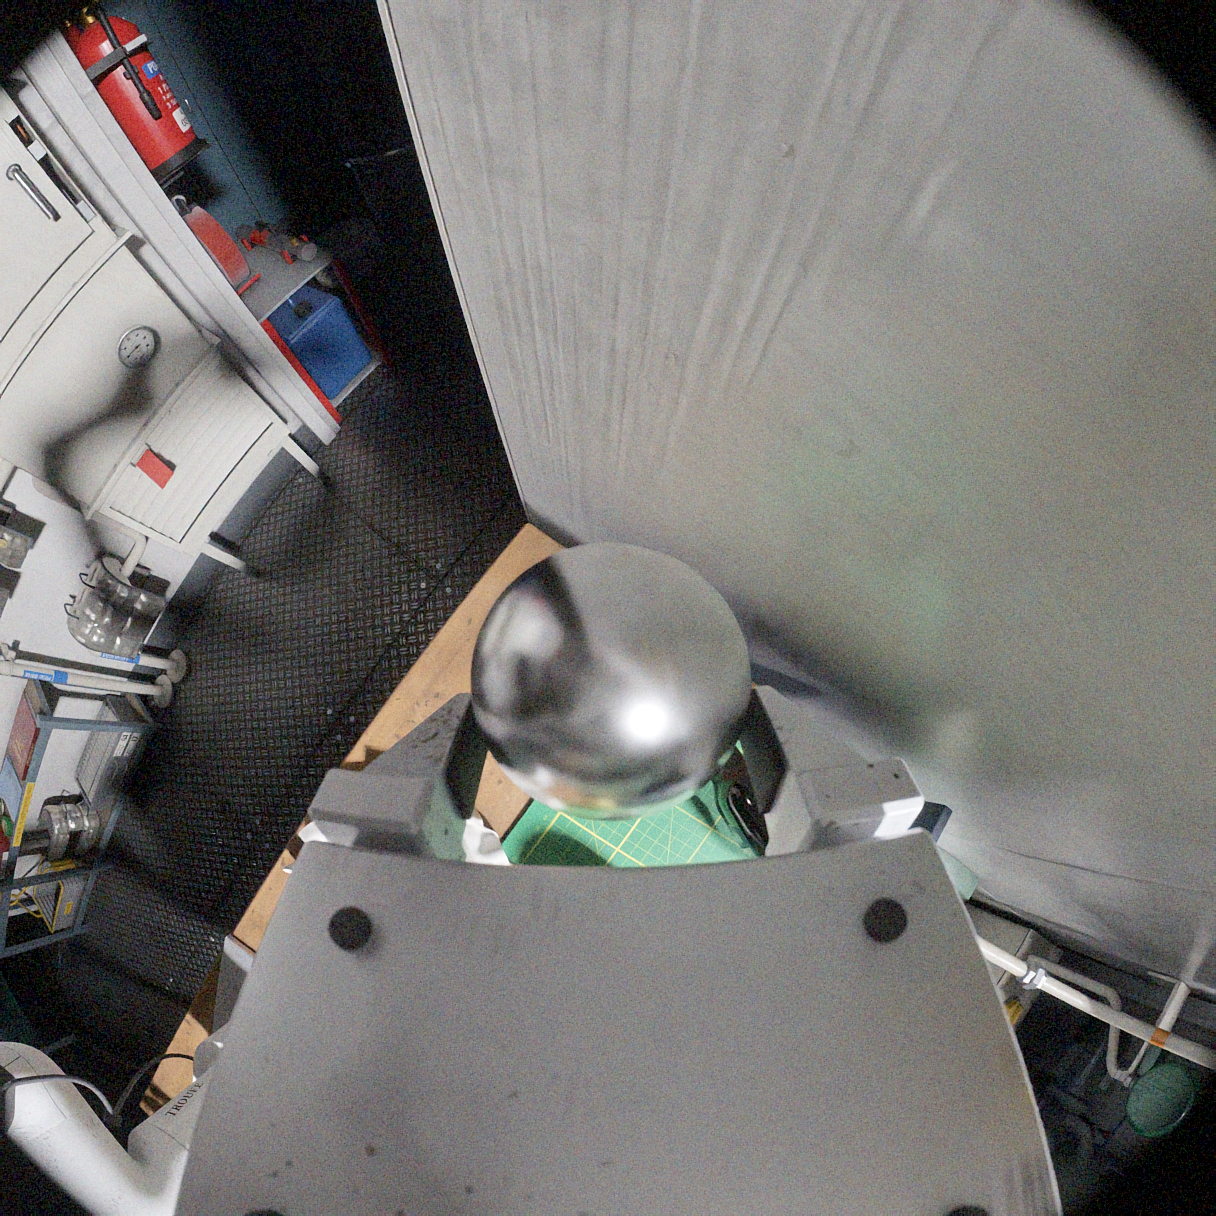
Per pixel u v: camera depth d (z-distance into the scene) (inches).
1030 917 20.95
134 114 10.47
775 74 2.20
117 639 32.89
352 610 48.11
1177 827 4.45
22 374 12.97
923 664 9.20
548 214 5.48
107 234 12.94
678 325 6.23
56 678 27.68
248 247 37.43
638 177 4.18
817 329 4.75
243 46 25.98
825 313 4.47
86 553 29.82
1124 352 2.01
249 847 41.48
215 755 43.95
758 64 2.18
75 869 32.28
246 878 40.50
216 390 30.02
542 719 2.49
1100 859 8.27
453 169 5.31
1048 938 22.48
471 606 13.77
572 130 3.88
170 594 43.72
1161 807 4.77
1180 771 3.91
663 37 2.28
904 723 12.44
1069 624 4.91
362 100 52.09
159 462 27.05
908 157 2.24
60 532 25.83
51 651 28.95
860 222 3.17
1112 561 3.60
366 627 47.67
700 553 12.79
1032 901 17.46
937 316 3.46
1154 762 4.52
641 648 2.47
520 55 2.98
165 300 20.35
